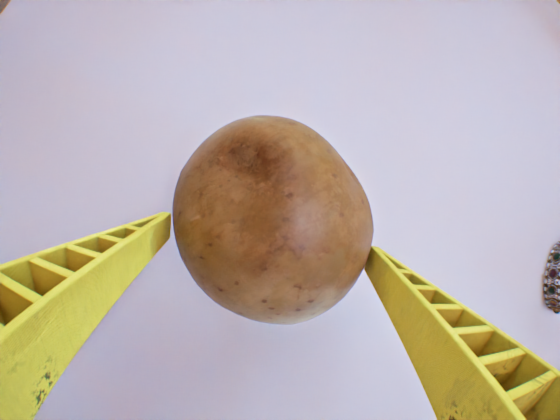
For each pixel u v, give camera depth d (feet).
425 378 0.183
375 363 0.492
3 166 0.534
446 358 0.166
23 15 0.623
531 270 0.514
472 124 0.555
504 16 0.627
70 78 0.564
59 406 0.455
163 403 0.475
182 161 0.536
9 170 0.533
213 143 0.339
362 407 0.479
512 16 0.633
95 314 0.188
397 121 0.551
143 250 0.291
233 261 0.296
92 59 0.570
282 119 0.337
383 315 0.504
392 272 0.303
